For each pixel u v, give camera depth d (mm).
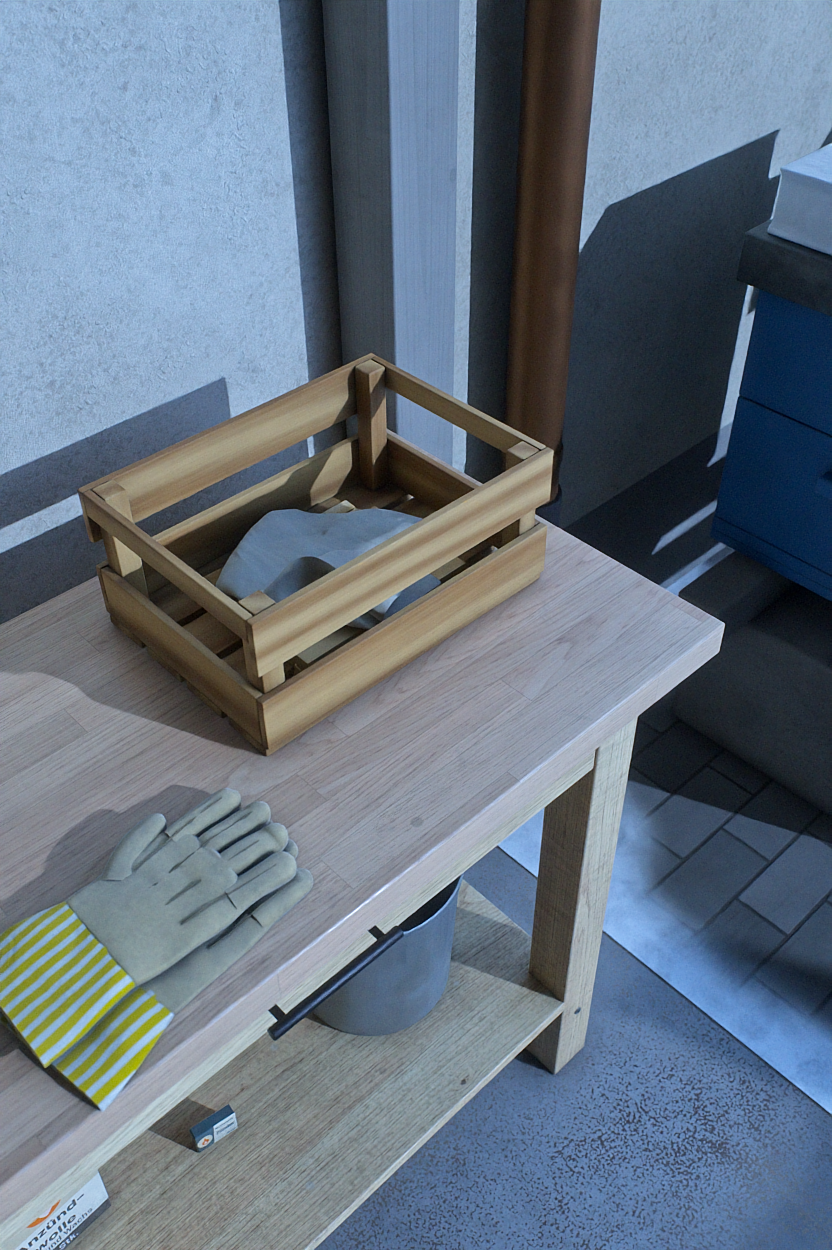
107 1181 1404
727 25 1706
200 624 1168
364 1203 1567
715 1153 1613
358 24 1183
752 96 1835
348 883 951
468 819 998
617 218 1746
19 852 977
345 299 1409
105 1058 835
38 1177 802
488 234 1567
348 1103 1470
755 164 1934
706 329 2082
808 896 1918
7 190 1086
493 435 1168
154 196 1194
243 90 1206
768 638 1942
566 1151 1616
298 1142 1435
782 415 1780
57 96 1077
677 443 2212
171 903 909
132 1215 1376
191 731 1076
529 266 1539
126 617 1148
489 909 1678
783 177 1600
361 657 1070
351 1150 1428
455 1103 1469
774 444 1813
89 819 1002
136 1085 831
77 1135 810
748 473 1876
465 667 1136
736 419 1843
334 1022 1531
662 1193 1574
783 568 1915
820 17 1859
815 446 1760
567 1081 1689
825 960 1831
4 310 1141
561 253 1523
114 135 1133
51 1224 1303
